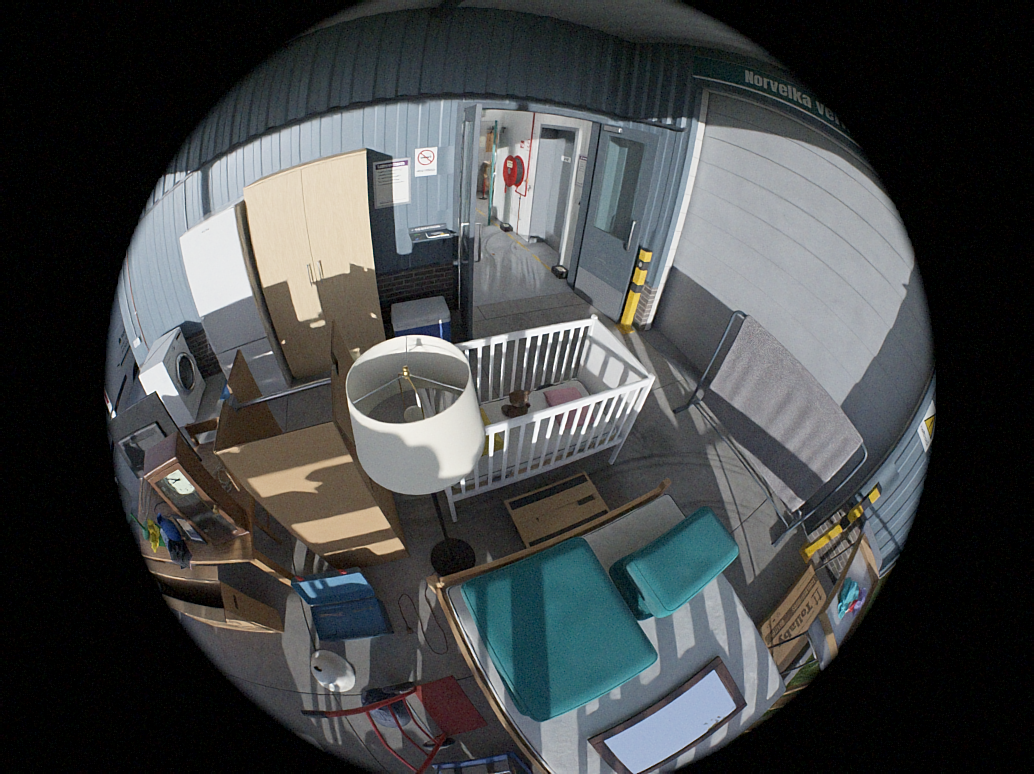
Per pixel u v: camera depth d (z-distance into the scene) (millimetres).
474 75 2006
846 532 1491
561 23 1675
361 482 1174
